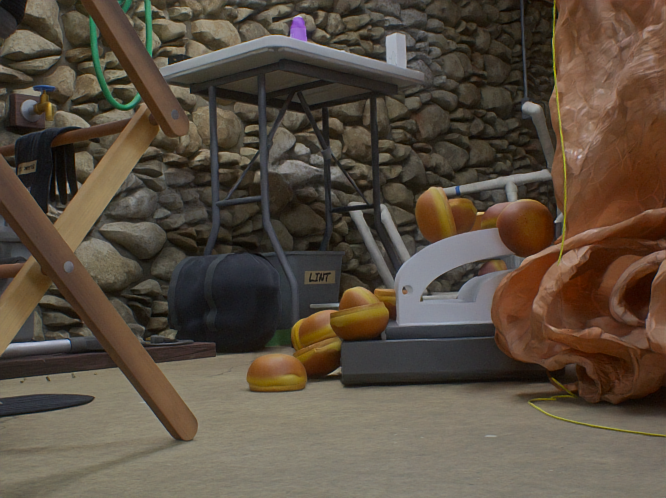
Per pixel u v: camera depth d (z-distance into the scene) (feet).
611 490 2.446
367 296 5.857
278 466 2.939
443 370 5.094
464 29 15.550
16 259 7.126
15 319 3.096
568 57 4.553
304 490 2.578
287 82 10.027
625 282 4.021
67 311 9.206
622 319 4.038
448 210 5.255
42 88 8.908
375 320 5.152
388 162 13.849
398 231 13.709
